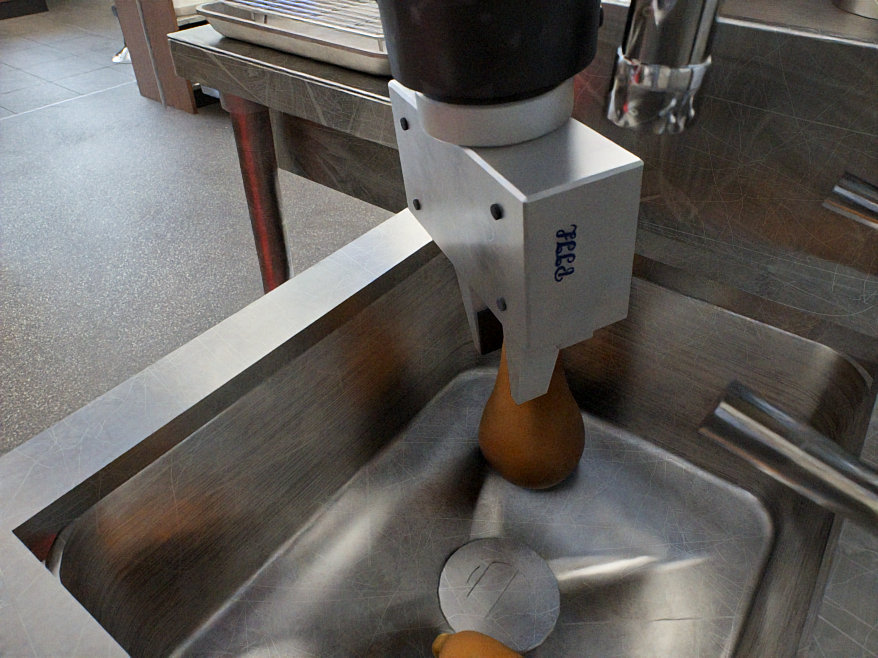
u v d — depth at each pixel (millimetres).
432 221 314
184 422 262
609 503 393
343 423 367
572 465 378
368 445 403
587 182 213
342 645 323
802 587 240
